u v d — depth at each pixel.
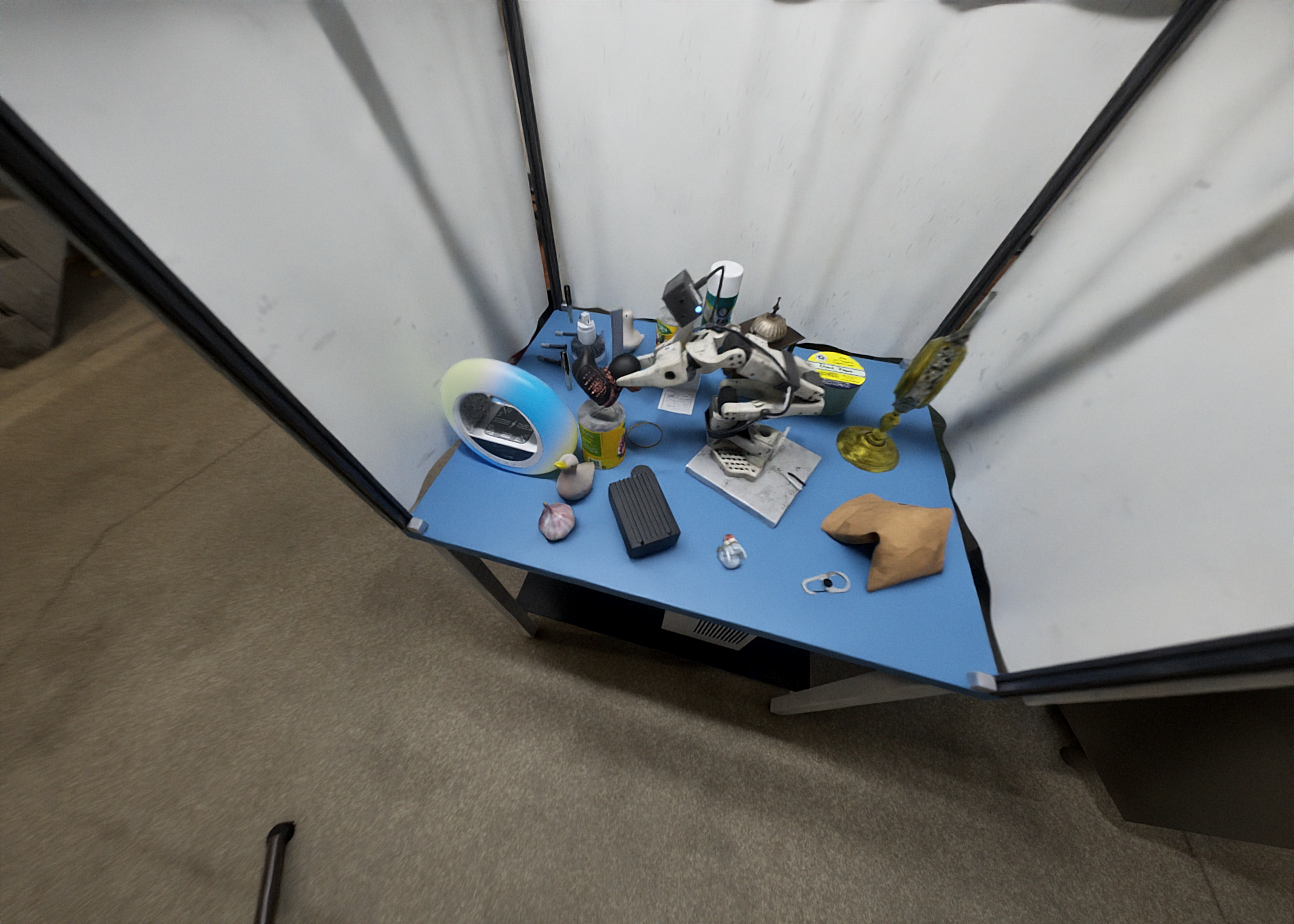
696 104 0.598
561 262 0.874
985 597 1.338
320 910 0.888
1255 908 0.908
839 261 0.722
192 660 1.192
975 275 0.683
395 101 0.442
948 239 0.649
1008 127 0.532
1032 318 0.575
